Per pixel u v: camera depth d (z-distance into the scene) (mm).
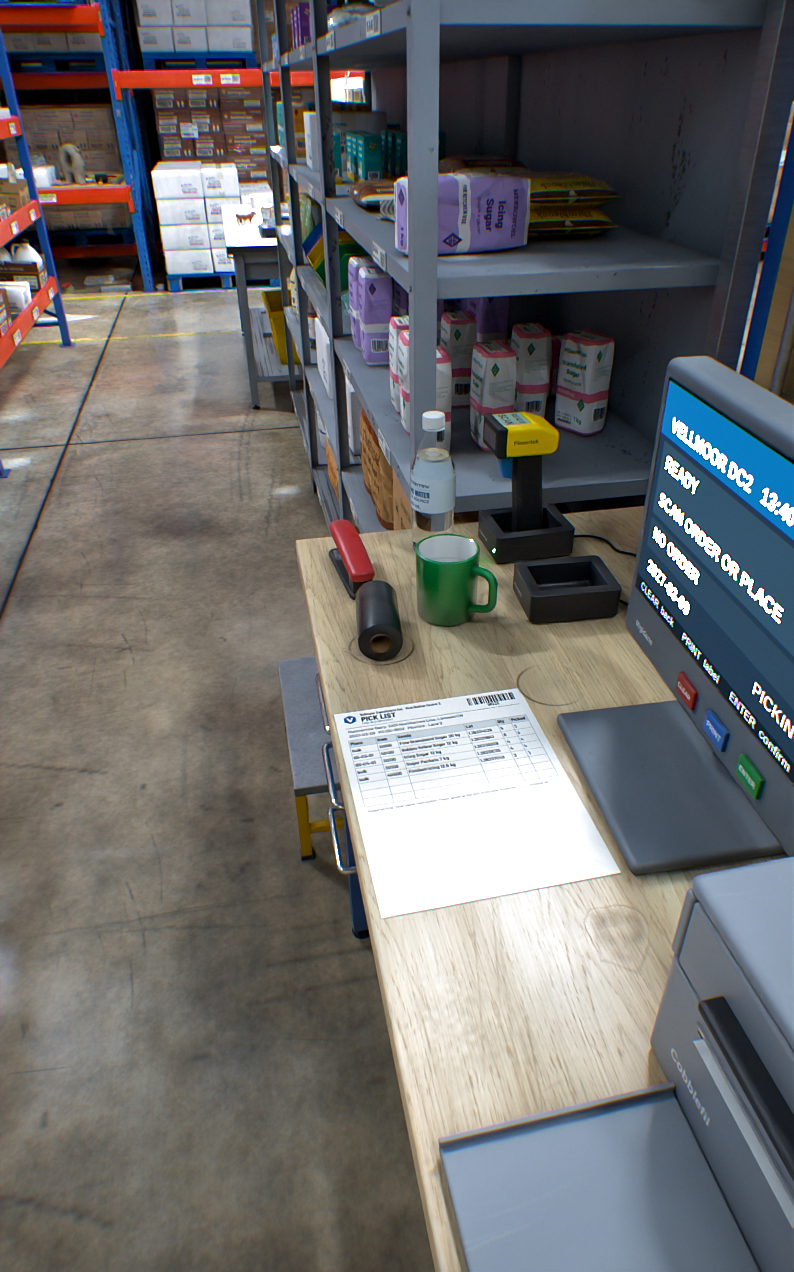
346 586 1145
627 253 1323
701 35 1254
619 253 1323
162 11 7300
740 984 458
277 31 2735
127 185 6865
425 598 1057
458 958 662
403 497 1722
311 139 2634
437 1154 539
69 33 7267
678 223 1382
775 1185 440
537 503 1200
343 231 2892
